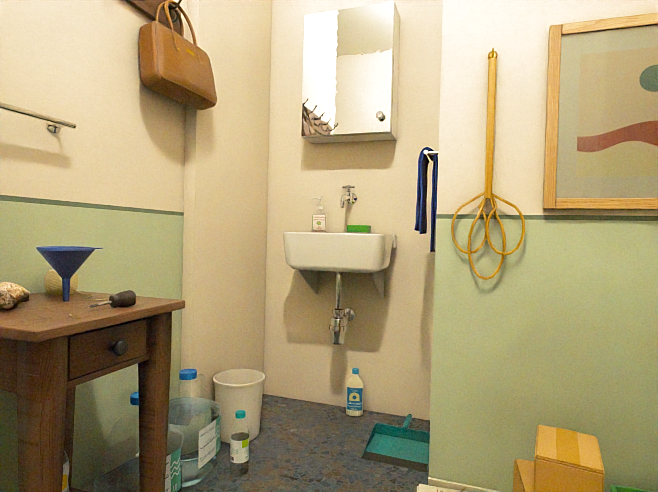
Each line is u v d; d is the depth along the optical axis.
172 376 1.613
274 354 2.192
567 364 1.227
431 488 1.305
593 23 1.174
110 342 0.878
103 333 0.861
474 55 1.300
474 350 1.308
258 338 2.147
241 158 1.940
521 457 1.268
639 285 1.168
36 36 1.081
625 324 1.180
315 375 2.121
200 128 1.648
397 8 1.972
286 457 1.586
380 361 2.014
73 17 1.177
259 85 2.077
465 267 1.314
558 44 1.202
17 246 1.052
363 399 2.043
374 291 2.020
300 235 1.792
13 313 0.827
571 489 0.969
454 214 1.304
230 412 1.667
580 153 1.194
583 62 1.190
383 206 2.002
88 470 1.269
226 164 1.826
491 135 1.256
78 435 1.233
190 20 1.628
